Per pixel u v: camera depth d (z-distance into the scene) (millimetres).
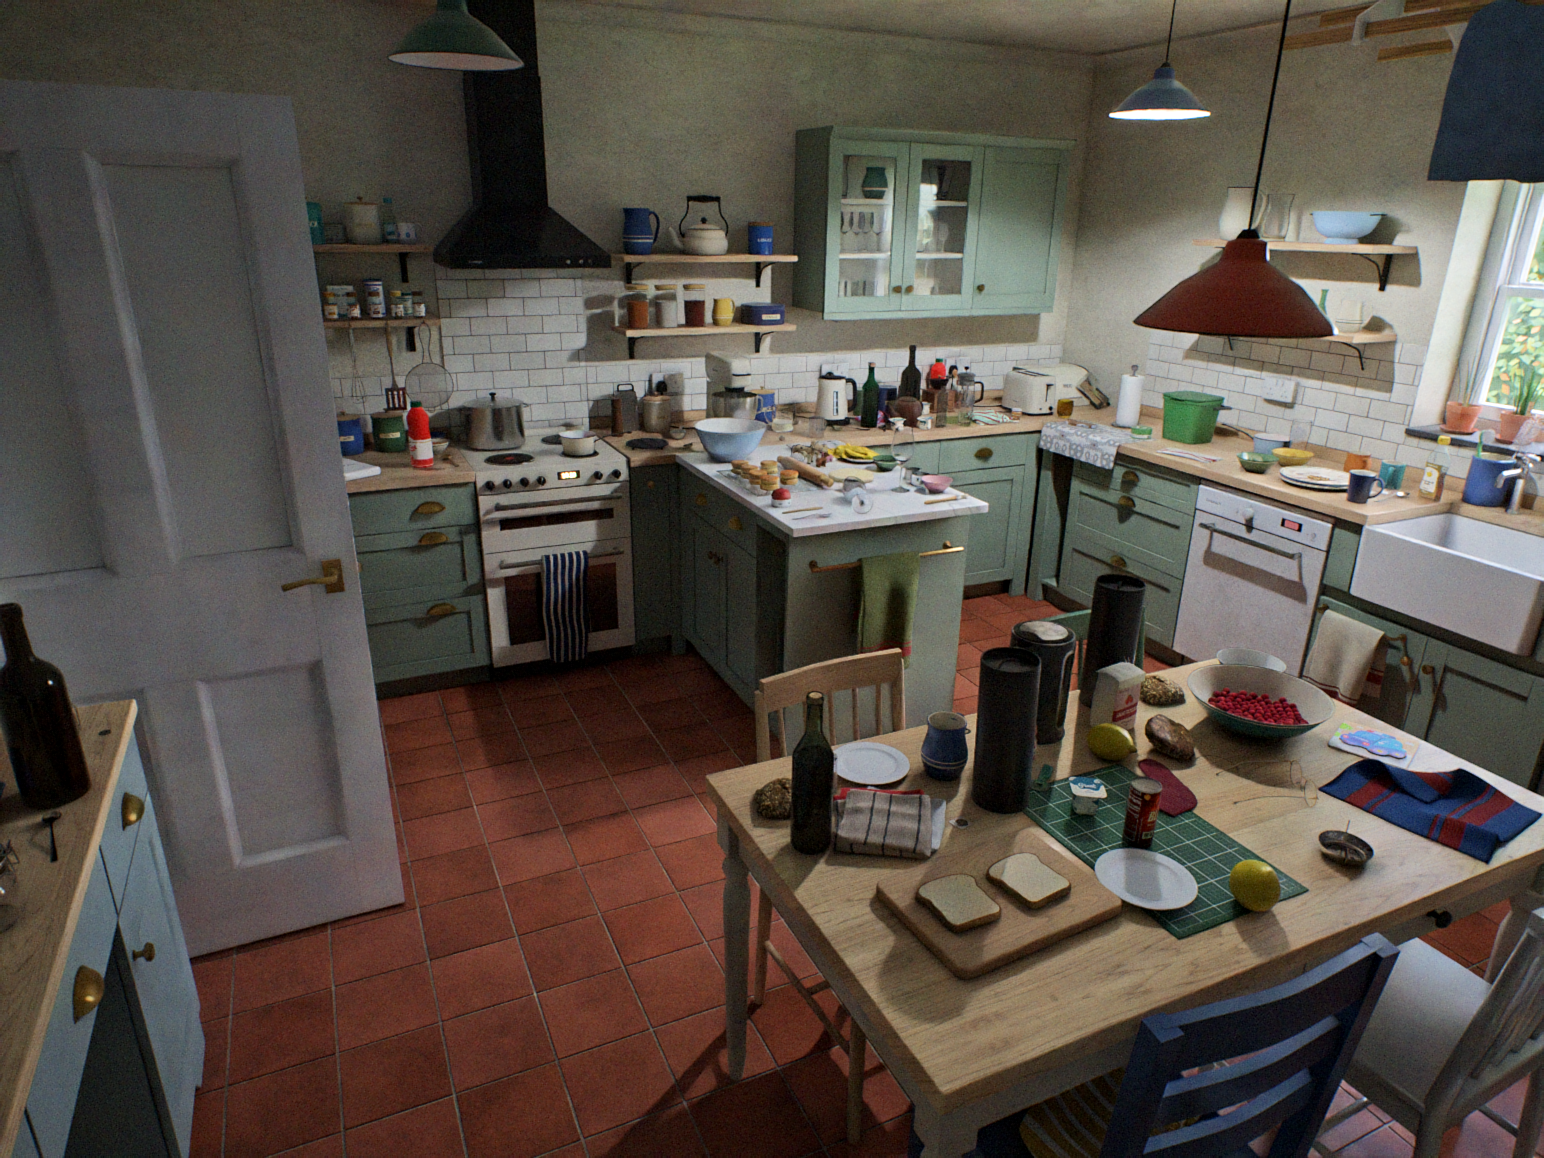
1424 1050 1762
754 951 2621
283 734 2484
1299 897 1664
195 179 2044
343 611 2439
